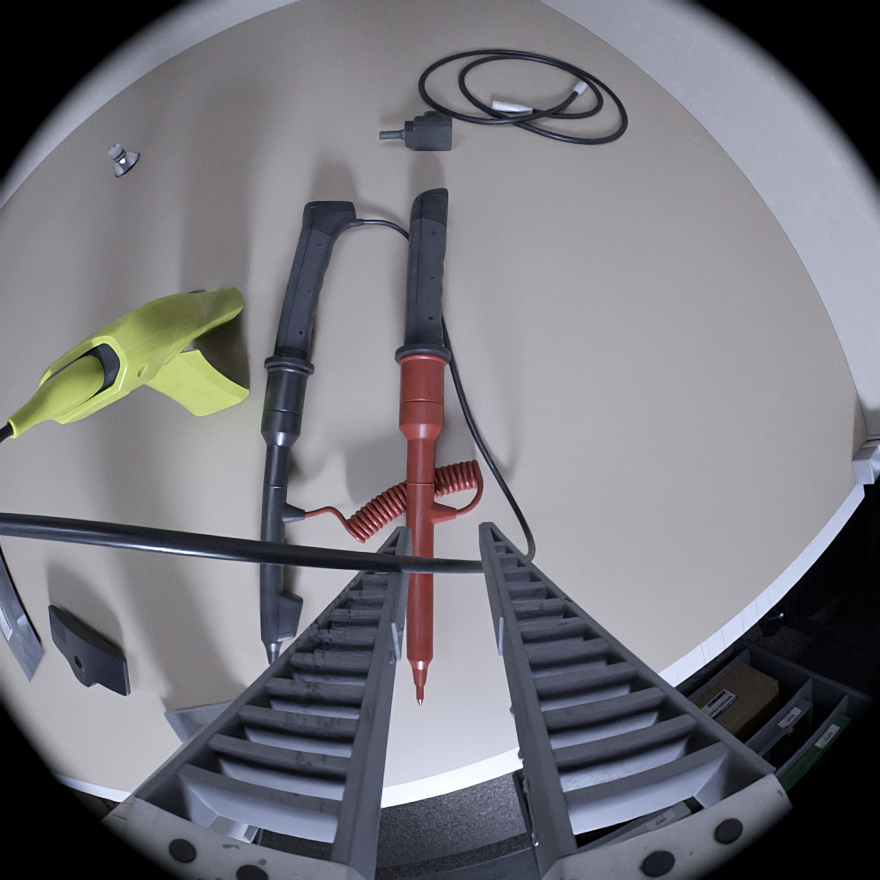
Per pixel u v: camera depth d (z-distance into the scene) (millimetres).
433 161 334
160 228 328
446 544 298
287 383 274
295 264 283
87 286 323
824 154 193
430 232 287
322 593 293
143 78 381
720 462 305
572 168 335
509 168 333
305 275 284
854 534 799
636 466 304
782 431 309
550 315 317
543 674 70
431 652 251
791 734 490
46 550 290
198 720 267
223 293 262
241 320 315
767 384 313
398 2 388
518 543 298
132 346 139
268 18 391
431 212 289
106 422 306
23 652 252
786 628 956
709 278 324
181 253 324
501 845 849
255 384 310
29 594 282
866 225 192
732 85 249
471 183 331
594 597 294
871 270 217
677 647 288
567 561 297
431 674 287
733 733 643
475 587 295
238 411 307
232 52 374
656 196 334
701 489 303
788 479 304
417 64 356
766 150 280
